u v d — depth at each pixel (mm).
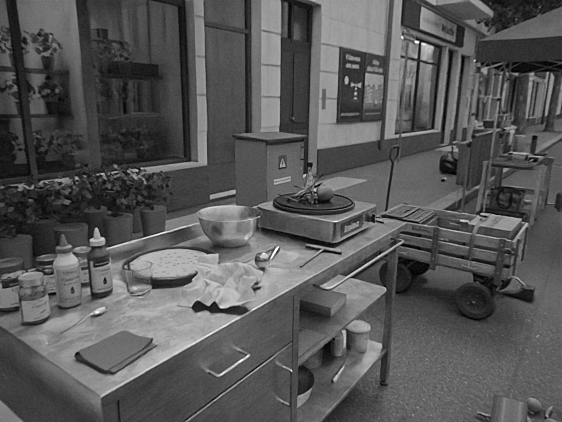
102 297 1258
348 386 1920
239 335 1197
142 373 913
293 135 3193
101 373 910
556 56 4633
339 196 2081
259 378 1308
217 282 1335
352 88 8379
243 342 1217
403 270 3304
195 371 1076
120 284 1347
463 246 2968
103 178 4168
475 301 2950
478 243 2904
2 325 1098
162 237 1673
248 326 1225
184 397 1058
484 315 2929
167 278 1353
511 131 8551
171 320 1131
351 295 2091
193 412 1093
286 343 1404
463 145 7357
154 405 983
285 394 1447
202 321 1127
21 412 1153
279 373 1397
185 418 1072
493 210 5191
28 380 1084
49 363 955
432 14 11074
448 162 8287
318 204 1911
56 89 4448
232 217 1845
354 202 1969
